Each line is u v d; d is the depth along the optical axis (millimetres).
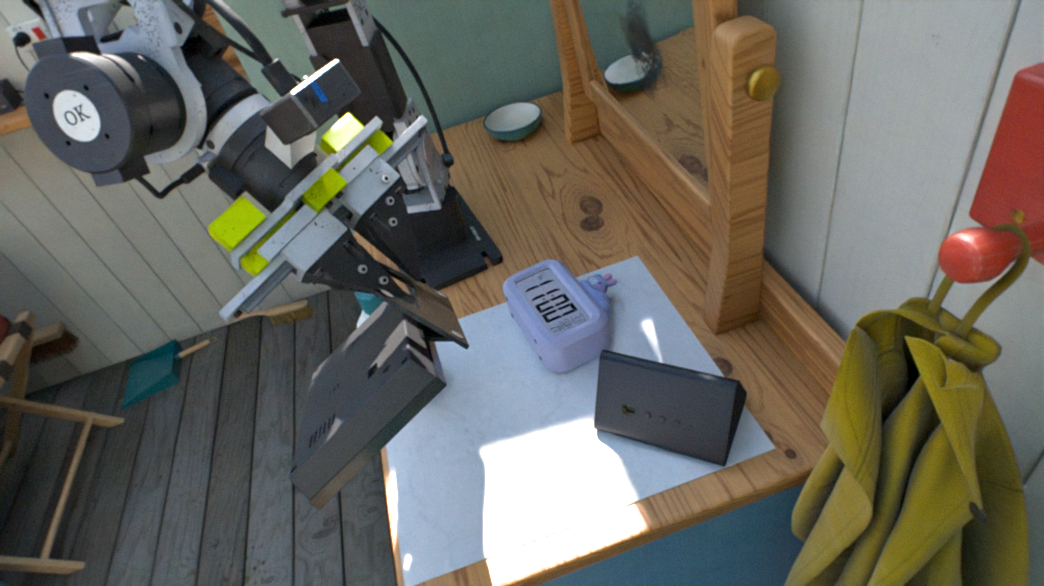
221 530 1616
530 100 1149
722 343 635
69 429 2024
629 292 715
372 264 444
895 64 398
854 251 507
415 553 540
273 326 2171
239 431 1856
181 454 1839
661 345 648
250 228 400
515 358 679
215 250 2055
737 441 551
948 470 340
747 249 576
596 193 873
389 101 674
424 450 616
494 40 1064
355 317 2124
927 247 426
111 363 2217
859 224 489
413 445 624
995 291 274
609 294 720
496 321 727
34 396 2188
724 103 480
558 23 861
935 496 351
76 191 1823
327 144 458
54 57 317
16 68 1597
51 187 1798
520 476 572
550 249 804
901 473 359
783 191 581
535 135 1029
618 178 888
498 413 630
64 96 325
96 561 1630
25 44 1525
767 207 621
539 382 647
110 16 398
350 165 435
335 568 1471
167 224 1957
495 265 804
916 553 375
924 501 355
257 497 1667
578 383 636
